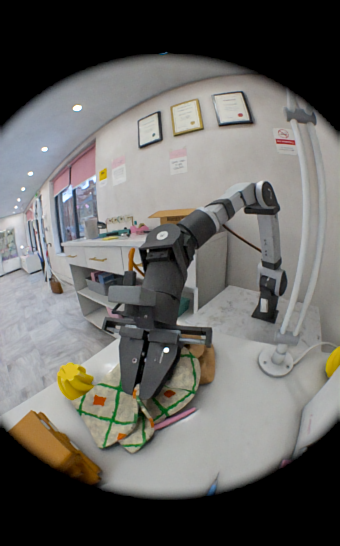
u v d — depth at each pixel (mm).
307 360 196
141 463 93
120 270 920
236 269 1092
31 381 786
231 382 204
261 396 166
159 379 158
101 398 162
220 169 907
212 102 683
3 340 1138
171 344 178
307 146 502
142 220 1407
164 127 965
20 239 4720
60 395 175
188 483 64
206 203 1053
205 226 256
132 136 1142
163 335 179
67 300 2170
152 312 174
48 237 3009
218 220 273
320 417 65
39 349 1154
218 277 962
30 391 695
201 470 80
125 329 197
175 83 660
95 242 948
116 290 148
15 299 2200
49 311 1852
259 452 84
